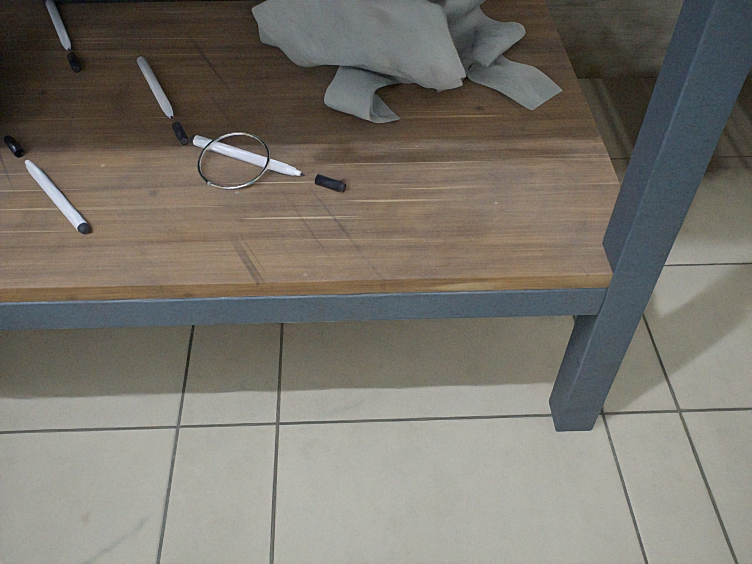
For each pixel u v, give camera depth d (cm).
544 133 68.3
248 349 79.4
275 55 76.6
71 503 67.5
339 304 57.5
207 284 55.4
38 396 75.1
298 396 75.5
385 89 72.7
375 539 65.6
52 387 75.8
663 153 48.0
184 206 61.0
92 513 66.8
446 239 58.8
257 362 78.3
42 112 69.4
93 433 72.3
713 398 76.0
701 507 68.0
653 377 77.6
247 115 69.5
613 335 61.9
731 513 67.7
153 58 75.9
